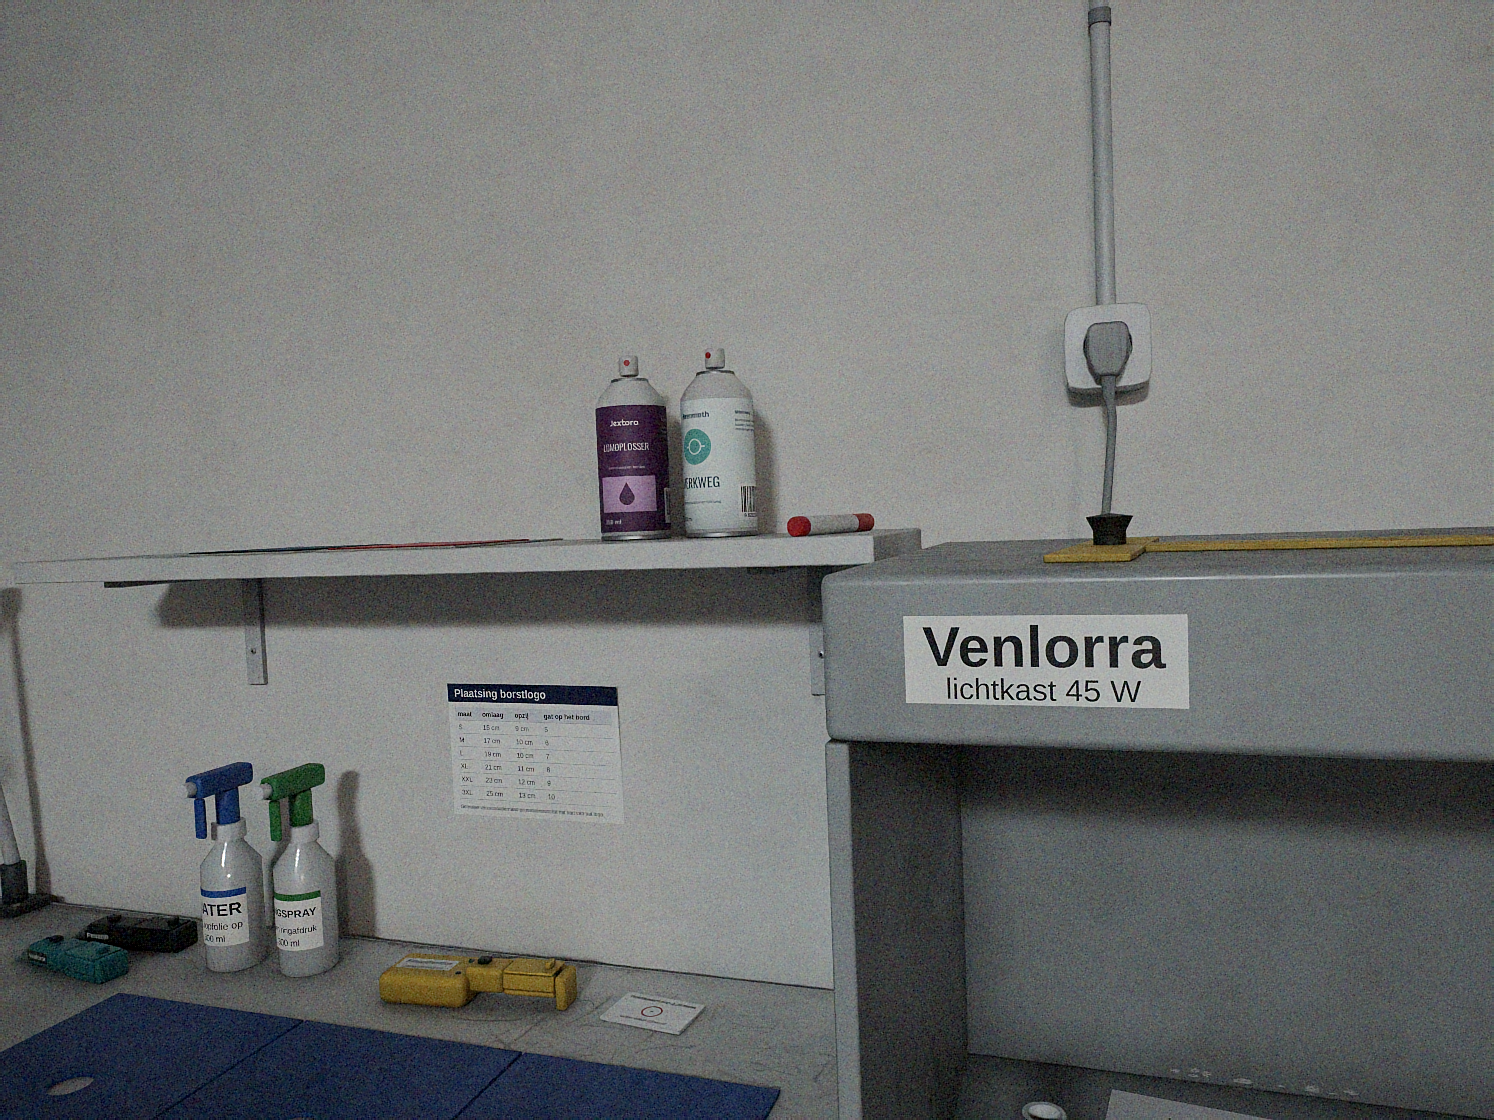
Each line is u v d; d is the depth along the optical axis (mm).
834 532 891
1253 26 880
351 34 1167
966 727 474
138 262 1285
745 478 928
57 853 1389
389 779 1209
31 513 1368
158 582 1114
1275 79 877
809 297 1016
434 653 1179
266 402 1235
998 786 854
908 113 976
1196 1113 777
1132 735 451
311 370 1211
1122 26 912
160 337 1281
